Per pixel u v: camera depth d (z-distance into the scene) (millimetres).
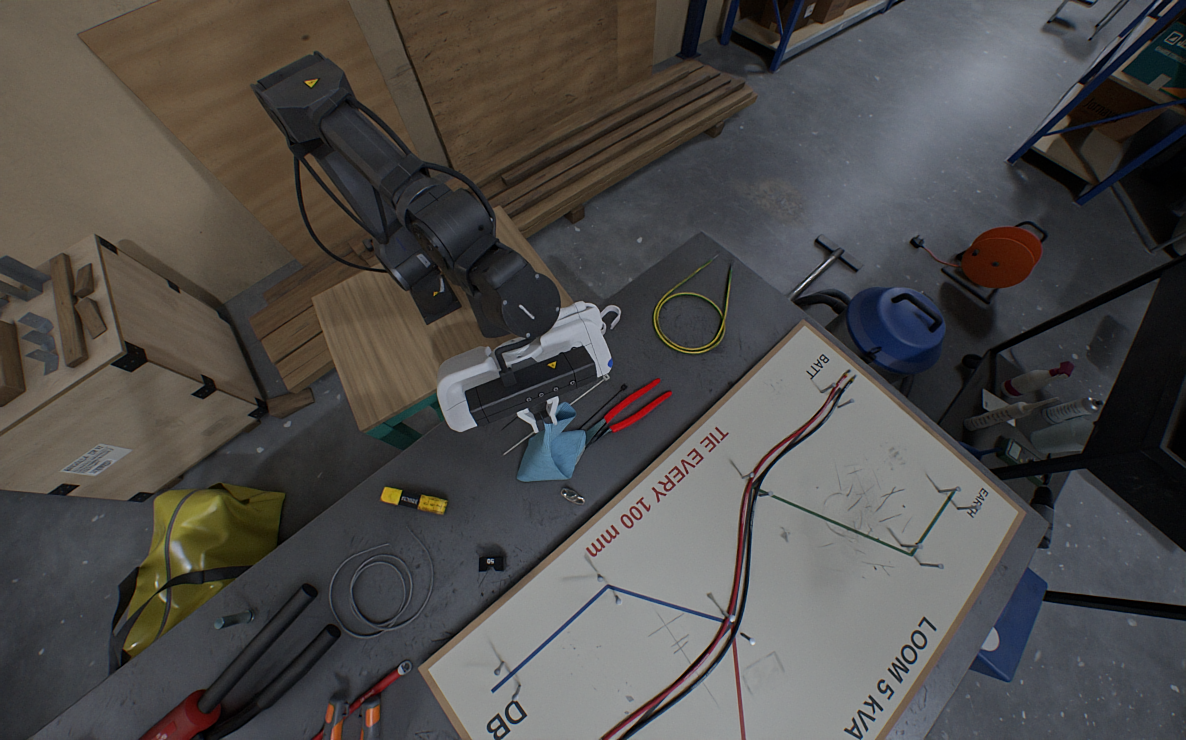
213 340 1444
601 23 1947
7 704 1098
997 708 1082
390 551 515
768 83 2456
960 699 1098
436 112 1738
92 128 1077
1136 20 2554
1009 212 1968
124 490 1253
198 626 472
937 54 2669
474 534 524
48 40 899
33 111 966
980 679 1117
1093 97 2045
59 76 957
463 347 714
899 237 1886
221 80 1199
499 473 558
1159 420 633
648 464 560
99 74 1010
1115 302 1715
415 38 1472
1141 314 1685
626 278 1787
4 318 1015
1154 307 872
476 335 724
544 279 329
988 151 2187
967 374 1566
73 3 887
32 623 1203
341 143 343
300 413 1538
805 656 442
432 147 1962
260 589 493
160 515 1060
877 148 2181
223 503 1112
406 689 447
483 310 352
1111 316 1681
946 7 3024
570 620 465
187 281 1594
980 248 1625
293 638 469
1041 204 1998
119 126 1118
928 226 1919
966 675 1124
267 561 508
